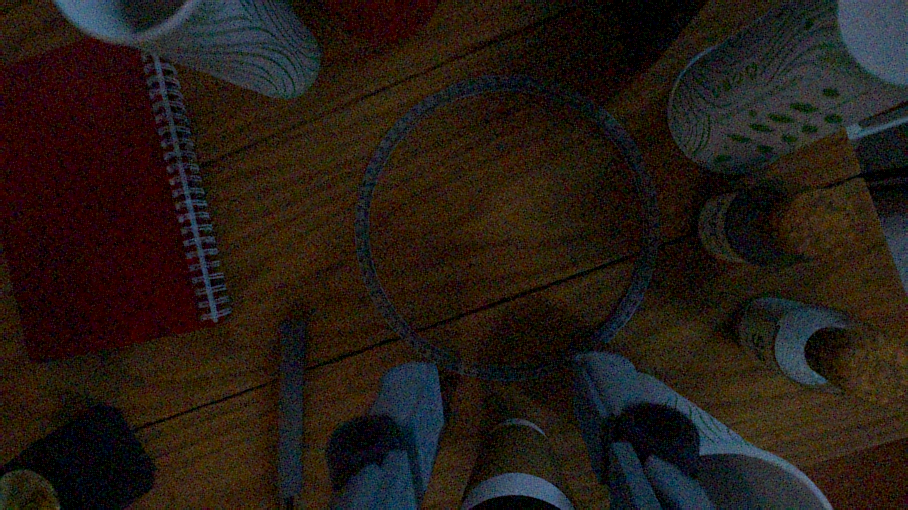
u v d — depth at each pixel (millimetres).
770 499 168
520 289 253
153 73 258
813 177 235
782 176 236
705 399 245
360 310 264
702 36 238
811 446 240
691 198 242
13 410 292
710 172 240
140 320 266
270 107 266
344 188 263
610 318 247
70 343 273
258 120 267
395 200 259
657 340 246
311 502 272
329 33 260
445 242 257
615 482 62
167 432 281
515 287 254
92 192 267
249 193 269
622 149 243
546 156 249
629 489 57
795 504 154
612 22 243
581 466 253
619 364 86
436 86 255
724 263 241
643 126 243
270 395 272
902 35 134
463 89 251
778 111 168
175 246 261
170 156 256
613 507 64
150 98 260
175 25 155
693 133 224
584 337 251
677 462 62
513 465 188
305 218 266
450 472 262
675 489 56
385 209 260
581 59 245
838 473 955
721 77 191
